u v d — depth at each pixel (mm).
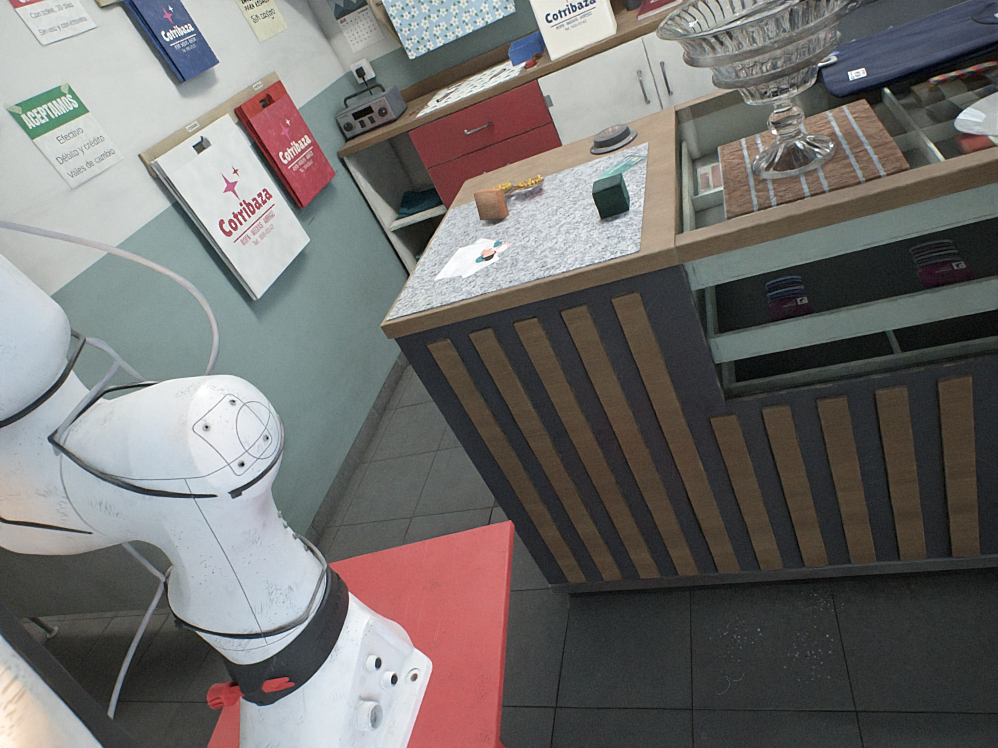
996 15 1062
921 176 818
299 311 2390
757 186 965
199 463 434
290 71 2638
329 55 2922
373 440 2598
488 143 2623
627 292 1011
